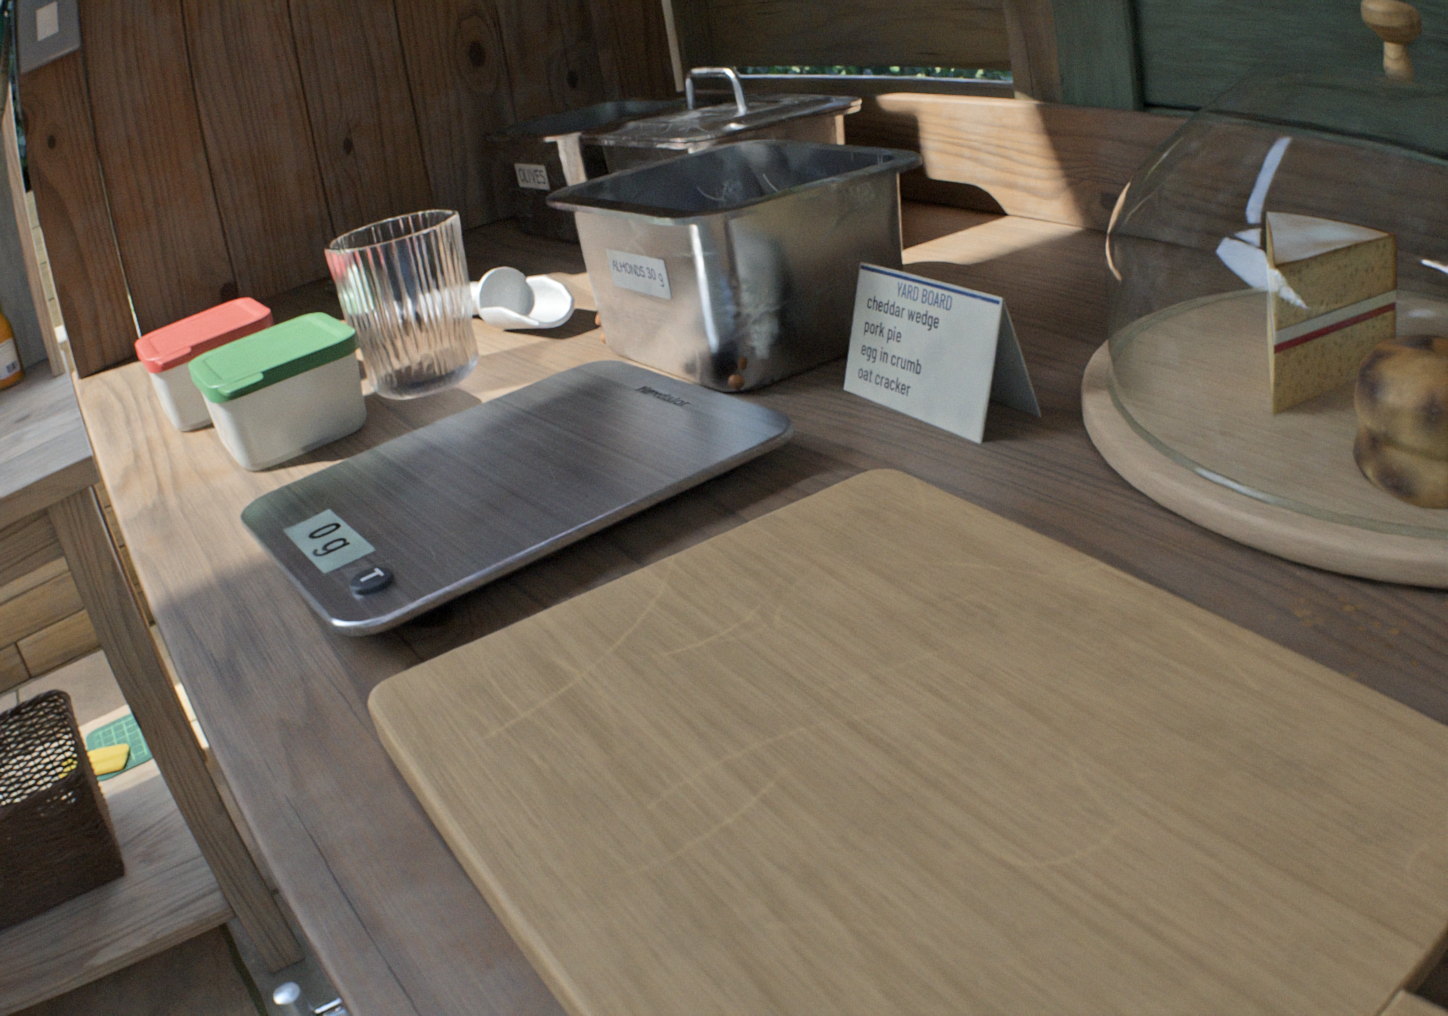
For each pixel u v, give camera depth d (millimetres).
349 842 326
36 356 1590
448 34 1034
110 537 1708
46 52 755
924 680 330
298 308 954
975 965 234
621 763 317
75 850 1354
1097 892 246
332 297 964
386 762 360
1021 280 709
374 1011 264
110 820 1513
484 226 1121
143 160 897
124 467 666
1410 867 225
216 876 1347
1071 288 683
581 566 460
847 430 539
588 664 363
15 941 1289
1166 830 259
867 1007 229
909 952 241
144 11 844
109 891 1400
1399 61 386
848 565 394
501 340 753
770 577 395
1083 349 590
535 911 268
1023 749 296
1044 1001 221
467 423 572
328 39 965
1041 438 502
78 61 804
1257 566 384
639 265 610
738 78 804
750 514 478
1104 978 223
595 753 322
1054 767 287
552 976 252
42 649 2270
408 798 342
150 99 881
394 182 1053
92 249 876
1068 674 321
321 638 438
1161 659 319
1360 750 266
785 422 512
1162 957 224
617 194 675
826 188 561
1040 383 557
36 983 1213
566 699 348
